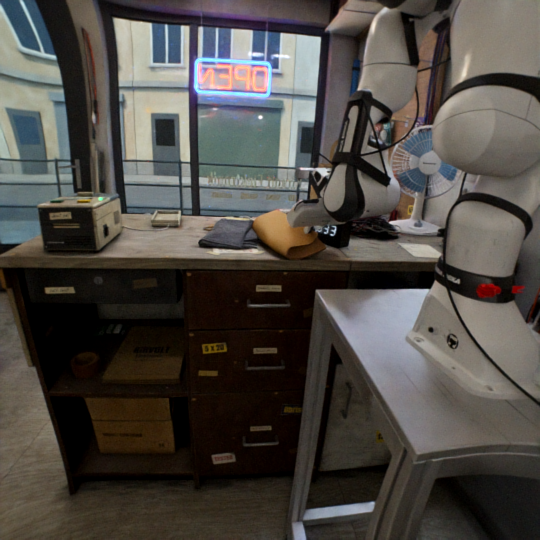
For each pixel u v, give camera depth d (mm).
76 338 1206
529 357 428
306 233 946
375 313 637
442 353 500
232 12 2108
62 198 886
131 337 1267
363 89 615
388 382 446
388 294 726
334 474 1304
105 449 1204
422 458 339
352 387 1078
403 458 371
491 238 442
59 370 1064
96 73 2149
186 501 1159
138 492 1175
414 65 599
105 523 1075
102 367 1123
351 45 2260
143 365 1113
